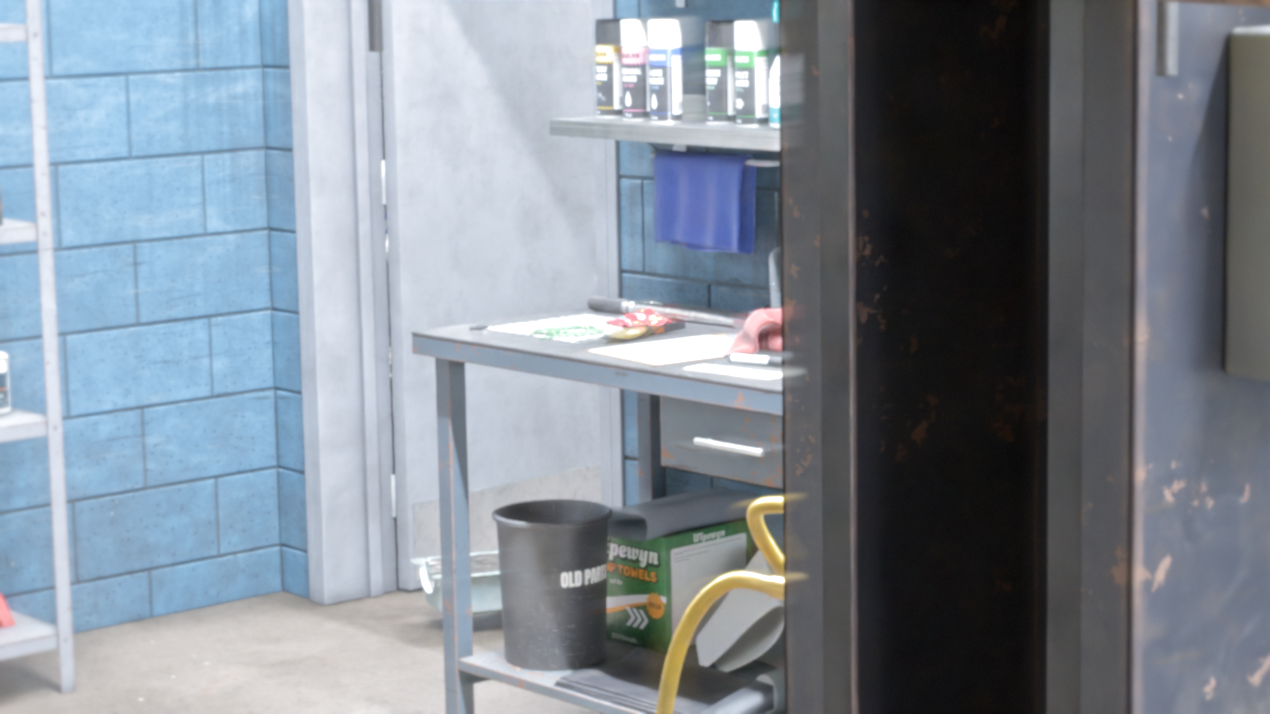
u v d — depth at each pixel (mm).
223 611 6765
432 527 6946
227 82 6697
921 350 2169
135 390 6613
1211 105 1844
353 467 6812
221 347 6765
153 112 6567
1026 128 2226
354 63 6672
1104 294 1830
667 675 2246
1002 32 2195
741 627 5277
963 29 2163
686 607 5450
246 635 6525
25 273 6382
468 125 6914
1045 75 2223
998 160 2207
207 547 6798
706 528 5472
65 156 6420
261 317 6835
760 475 4711
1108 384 1837
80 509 6545
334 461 6772
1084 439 1858
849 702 2060
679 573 5427
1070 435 1866
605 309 5566
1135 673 1853
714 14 5511
